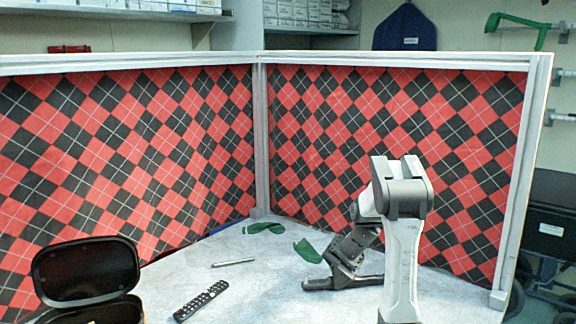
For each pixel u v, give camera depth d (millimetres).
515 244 929
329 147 1290
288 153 1416
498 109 935
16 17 1432
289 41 2682
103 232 1049
